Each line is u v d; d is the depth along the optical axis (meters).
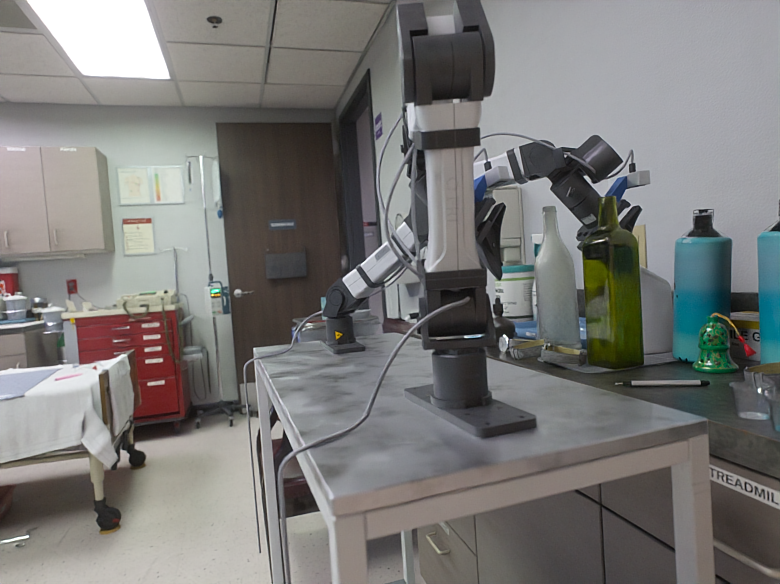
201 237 4.201
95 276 3.985
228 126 4.077
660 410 0.527
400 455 0.453
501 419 0.504
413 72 0.504
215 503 2.520
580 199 0.907
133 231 4.050
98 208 3.685
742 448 0.520
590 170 0.887
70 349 3.443
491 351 1.099
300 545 2.066
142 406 3.585
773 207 0.918
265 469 1.253
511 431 0.492
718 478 0.554
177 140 4.131
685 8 1.058
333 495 0.380
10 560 2.119
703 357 0.779
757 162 0.939
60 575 1.975
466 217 0.540
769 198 0.923
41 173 3.579
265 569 1.911
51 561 2.083
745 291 0.981
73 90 3.638
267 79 3.710
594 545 0.770
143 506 2.543
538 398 0.609
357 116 4.180
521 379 0.715
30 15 2.652
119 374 2.533
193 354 3.730
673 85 1.100
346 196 4.331
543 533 0.906
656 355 0.911
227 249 4.100
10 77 3.360
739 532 0.536
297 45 3.184
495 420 0.503
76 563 2.052
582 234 0.948
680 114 1.089
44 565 2.057
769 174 0.920
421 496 0.399
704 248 0.798
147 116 4.064
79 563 2.051
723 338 0.762
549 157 0.904
